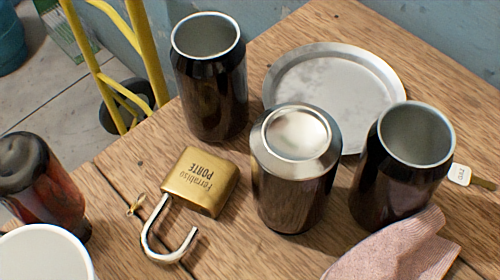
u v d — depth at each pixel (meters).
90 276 0.261
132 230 0.397
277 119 0.320
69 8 0.911
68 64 1.601
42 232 0.283
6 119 1.469
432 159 0.354
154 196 0.415
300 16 0.546
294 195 0.313
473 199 0.401
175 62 0.366
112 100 1.191
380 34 0.525
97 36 1.631
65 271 0.330
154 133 0.455
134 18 0.620
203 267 0.376
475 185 0.409
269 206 0.342
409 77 0.486
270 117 0.315
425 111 0.322
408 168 0.295
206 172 0.400
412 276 0.354
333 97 0.472
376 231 0.373
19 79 1.573
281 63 0.485
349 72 0.491
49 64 1.607
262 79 0.490
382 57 0.504
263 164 0.301
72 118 1.459
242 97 0.405
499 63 0.455
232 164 0.406
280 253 0.381
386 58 0.503
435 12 0.482
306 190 0.308
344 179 0.419
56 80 1.559
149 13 1.113
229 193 0.401
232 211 0.405
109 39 1.532
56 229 0.279
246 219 0.400
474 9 0.439
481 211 0.394
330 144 0.301
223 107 0.396
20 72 1.593
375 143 0.311
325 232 0.390
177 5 0.966
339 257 0.377
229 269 0.375
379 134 0.304
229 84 0.375
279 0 0.688
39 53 1.644
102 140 1.405
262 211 0.361
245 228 0.395
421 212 0.340
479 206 0.397
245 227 0.396
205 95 0.379
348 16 0.544
